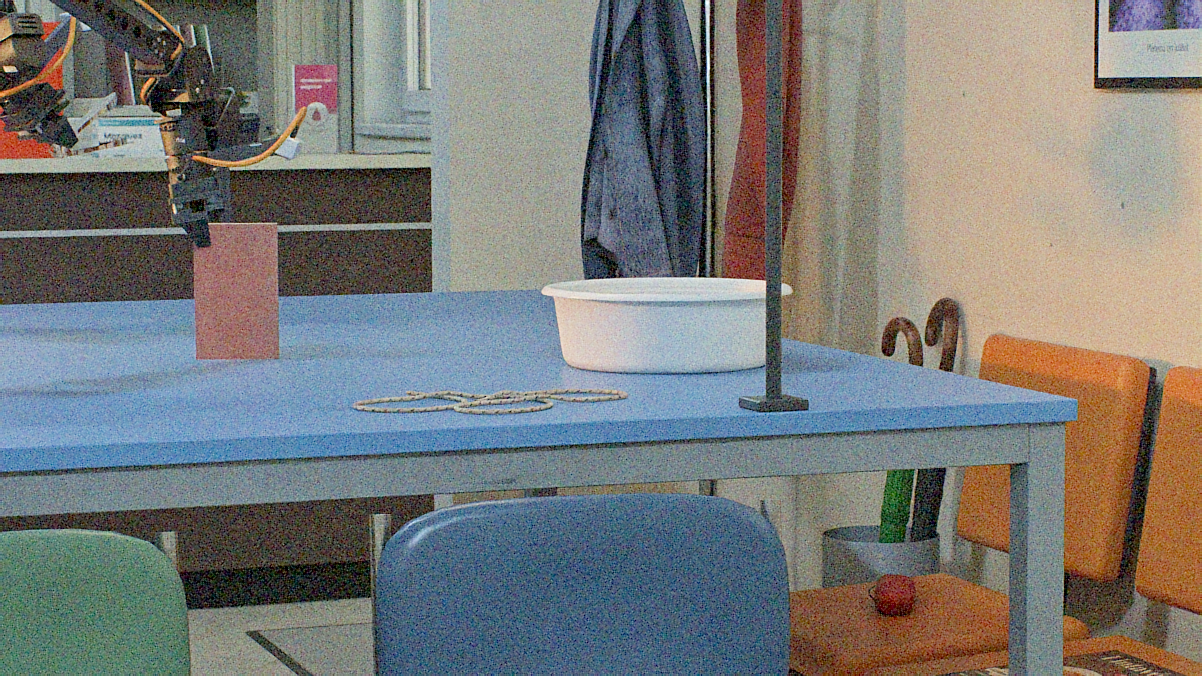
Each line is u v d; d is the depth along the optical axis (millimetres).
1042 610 3227
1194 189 4148
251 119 4734
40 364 3665
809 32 5412
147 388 3366
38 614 2655
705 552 2891
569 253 5348
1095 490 4220
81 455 2840
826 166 5360
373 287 6808
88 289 6575
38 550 2655
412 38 8381
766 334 3117
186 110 3735
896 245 5088
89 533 2685
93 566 2678
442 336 4052
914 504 4834
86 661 2671
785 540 5550
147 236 6612
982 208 4773
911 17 5000
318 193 6743
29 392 3327
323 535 6817
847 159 5271
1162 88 4197
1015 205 4664
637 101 4928
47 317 4417
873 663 4074
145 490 2875
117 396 3280
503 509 2848
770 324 3112
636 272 4928
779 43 3086
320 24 8529
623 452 3042
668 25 4967
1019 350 4490
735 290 3730
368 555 6859
